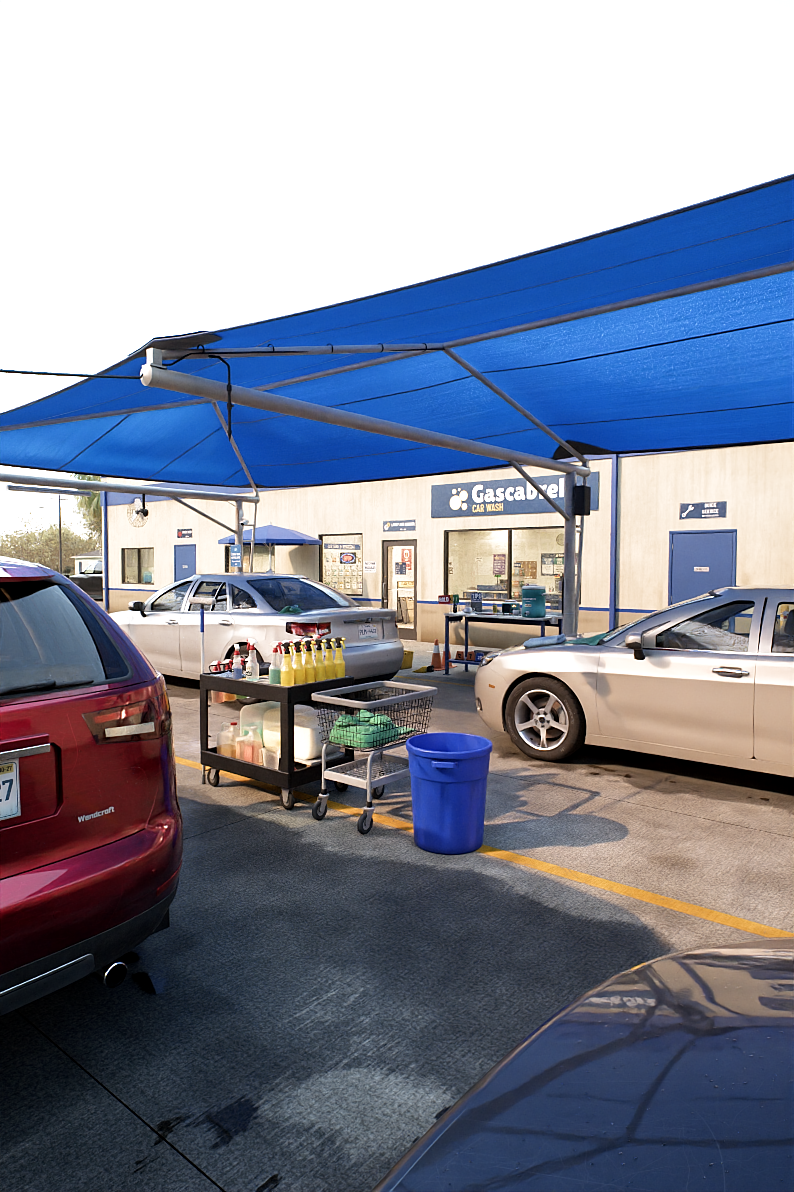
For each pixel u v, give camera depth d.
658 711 5.408
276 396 5.451
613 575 12.596
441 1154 0.795
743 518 11.333
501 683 6.255
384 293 3.699
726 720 5.105
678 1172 0.694
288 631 8.006
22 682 2.901
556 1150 0.762
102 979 2.334
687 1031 0.945
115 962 2.360
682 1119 0.768
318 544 16.912
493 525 14.189
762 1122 0.738
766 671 4.944
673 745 5.370
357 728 4.488
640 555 12.377
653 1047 0.920
